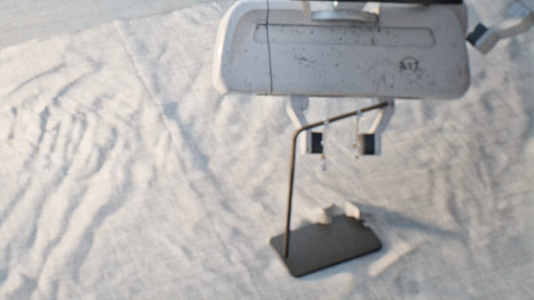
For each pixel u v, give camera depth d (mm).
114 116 1166
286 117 1154
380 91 948
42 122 1164
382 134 1128
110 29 1279
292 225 1037
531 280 976
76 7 1320
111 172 1102
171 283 991
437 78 950
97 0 1329
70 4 1325
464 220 1034
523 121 1134
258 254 1013
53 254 1023
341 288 976
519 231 1020
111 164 1111
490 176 1076
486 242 1011
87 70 1227
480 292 968
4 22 1303
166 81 1206
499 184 1067
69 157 1121
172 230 1040
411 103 1162
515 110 1147
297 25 956
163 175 1096
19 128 1158
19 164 1117
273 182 1082
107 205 1068
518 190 1060
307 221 1039
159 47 1253
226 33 946
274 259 1007
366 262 999
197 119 1157
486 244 1009
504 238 1014
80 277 1001
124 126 1154
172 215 1054
